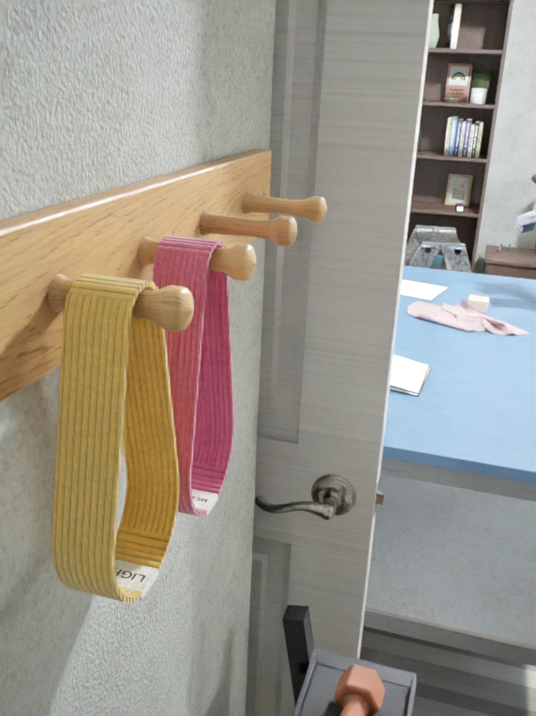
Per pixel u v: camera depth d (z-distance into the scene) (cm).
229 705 104.2
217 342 56.6
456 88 413.4
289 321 101.2
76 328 39.6
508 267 401.2
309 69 89.4
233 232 61.4
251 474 97.6
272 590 117.6
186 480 52.0
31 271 39.1
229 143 71.2
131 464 50.1
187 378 50.7
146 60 52.2
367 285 95.2
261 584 116.9
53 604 50.4
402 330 245.3
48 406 46.1
